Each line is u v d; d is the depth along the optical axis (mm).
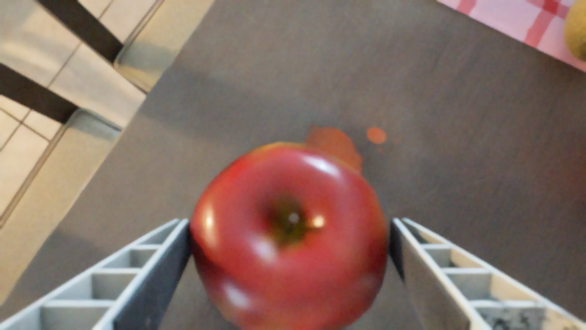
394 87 228
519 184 213
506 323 84
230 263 119
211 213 127
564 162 214
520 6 232
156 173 227
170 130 231
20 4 1123
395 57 232
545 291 202
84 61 1076
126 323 86
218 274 119
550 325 83
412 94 227
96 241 221
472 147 219
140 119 234
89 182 228
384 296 206
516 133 219
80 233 223
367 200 131
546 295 202
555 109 220
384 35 235
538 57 226
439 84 227
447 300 89
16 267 514
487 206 212
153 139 231
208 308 210
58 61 1081
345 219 123
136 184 226
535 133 218
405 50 232
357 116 226
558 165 214
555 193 211
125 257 114
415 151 220
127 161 229
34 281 219
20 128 1049
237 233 122
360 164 221
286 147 139
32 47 1094
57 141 552
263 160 134
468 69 227
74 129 550
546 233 207
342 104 228
